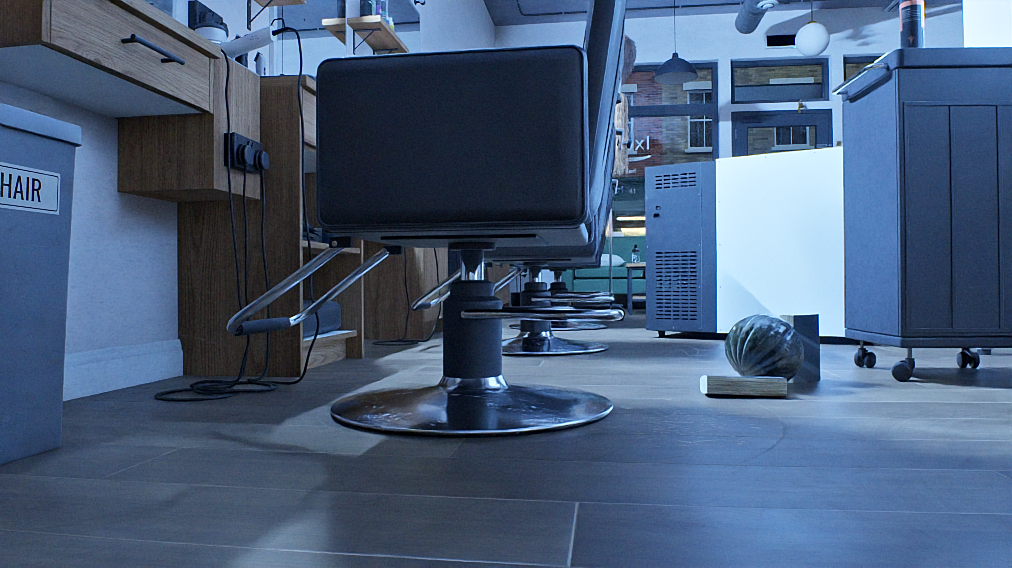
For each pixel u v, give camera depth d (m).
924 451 1.045
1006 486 0.857
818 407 1.429
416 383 1.824
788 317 1.787
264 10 2.524
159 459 1.028
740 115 7.517
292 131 1.951
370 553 0.668
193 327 1.996
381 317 3.303
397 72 1.164
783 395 1.540
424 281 3.295
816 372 1.814
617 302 7.444
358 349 2.446
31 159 1.025
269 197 1.961
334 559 0.653
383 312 3.301
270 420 1.329
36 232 1.040
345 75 1.177
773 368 1.653
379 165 1.166
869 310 1.939
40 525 0.738
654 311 3.263
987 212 1.742
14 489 0.869
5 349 0.989
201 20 2.051
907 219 1.755
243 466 0.990
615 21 1.190
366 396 1.481
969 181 1.745
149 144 1.738
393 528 0.737
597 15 1.176
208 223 1.989
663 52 7.634
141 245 1.845
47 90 1.478
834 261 2.838
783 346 1.641
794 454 1.040
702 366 2.152
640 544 0.687
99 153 1.687
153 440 1.155
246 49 1.816
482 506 0.810
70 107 1.591
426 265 3.334
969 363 2.031
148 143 1.738
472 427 1.183
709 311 3.123
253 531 0.727
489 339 1.408
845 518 0.753
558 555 0.661
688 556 0.655
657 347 2.800
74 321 1.603
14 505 0.805
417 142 1.160
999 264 1.737
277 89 1.958
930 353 2.468
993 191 1.741
